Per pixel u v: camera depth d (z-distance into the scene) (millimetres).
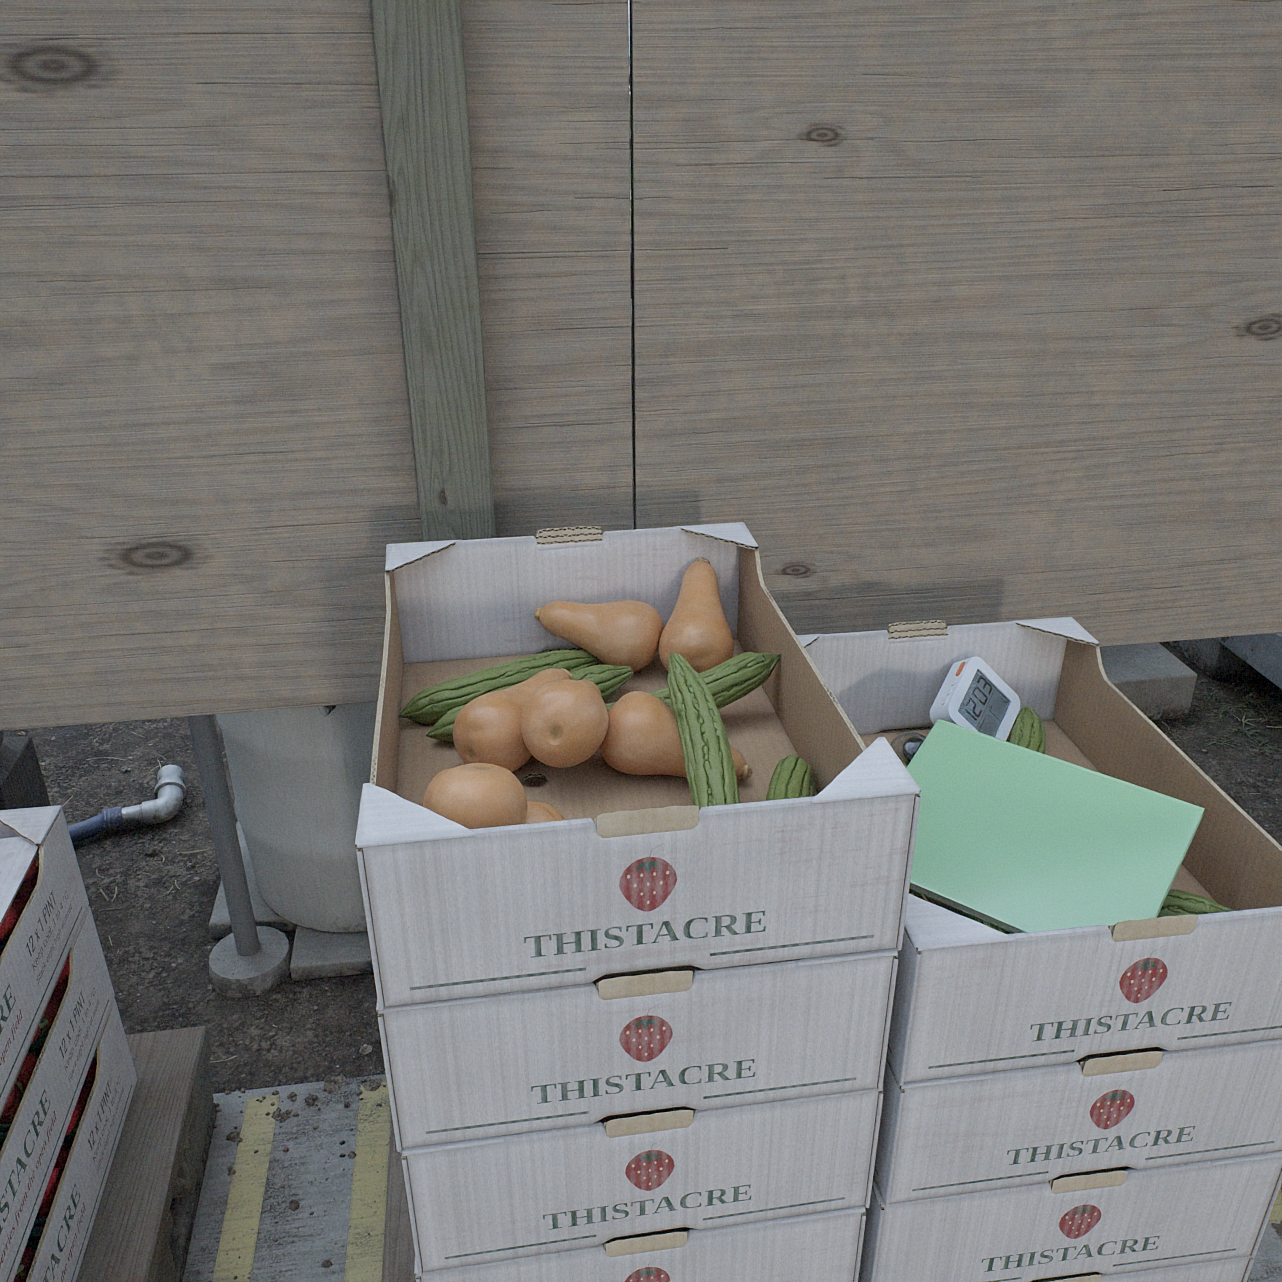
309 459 1170
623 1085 766
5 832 1121
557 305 1138
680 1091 776
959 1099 822
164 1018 1578
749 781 918
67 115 1004
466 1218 799
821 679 878
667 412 1204
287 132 1035
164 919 1760
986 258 1180
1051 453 1290
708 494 1252
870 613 1349
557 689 865
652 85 1062
